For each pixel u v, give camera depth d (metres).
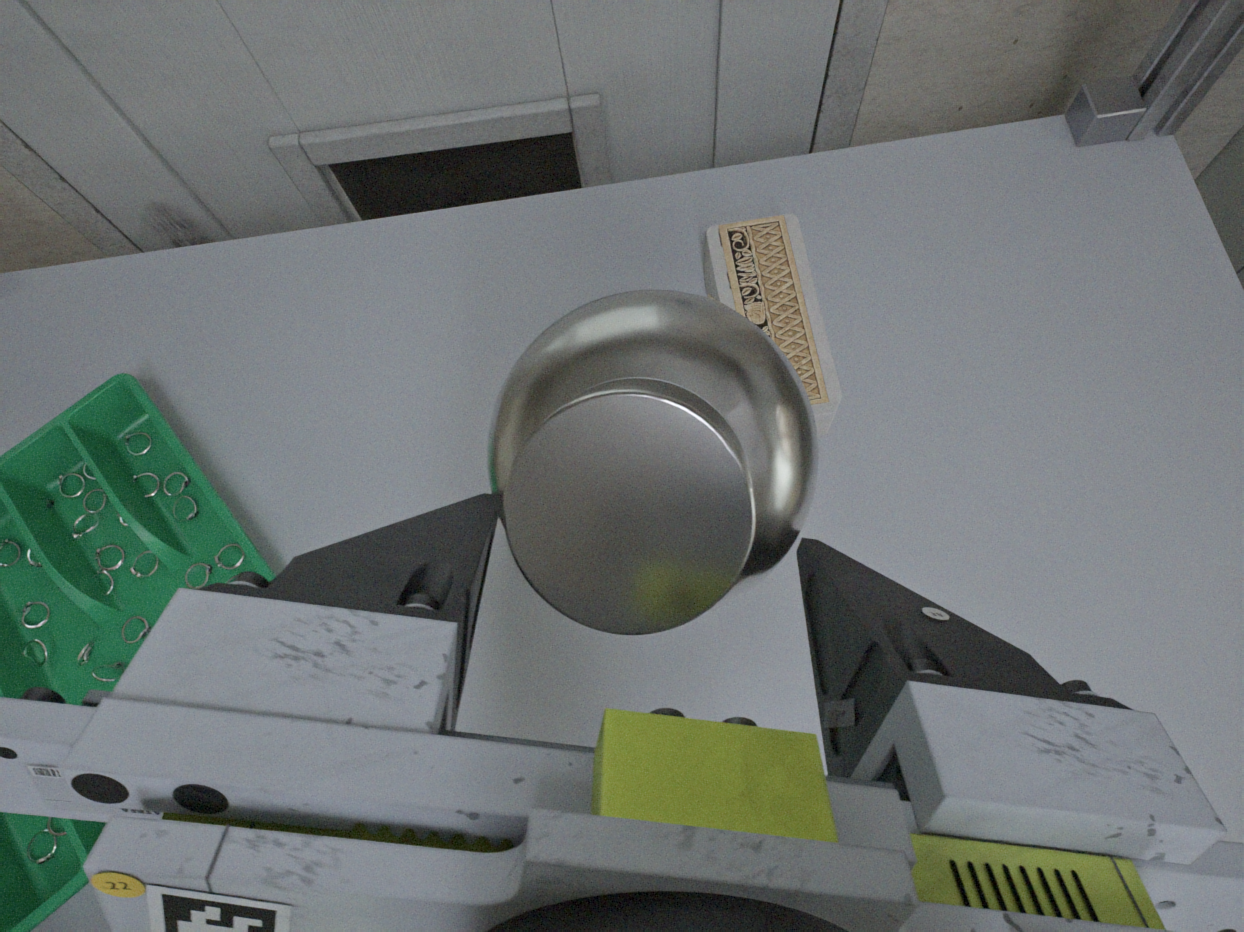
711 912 0.088
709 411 0.134
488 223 0.710
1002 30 0.834
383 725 0.109
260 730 0.105
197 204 0.973
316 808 0.101
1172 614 0.548
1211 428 0.590
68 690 0.595
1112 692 0.535
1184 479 0.579
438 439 0.641
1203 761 0.516
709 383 0.153
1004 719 0.127
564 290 0.679
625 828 0.091
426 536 0.159
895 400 0.619
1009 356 0.623
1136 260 0.642
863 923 0.093
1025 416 0.606
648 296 0.164
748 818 0.095
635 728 0.102
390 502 0.626
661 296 0.164
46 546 0.598
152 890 0.092
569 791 0.105
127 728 0.102
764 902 0.090
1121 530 0.571
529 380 0.161
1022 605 0.559
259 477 0.644
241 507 0.636
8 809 0.121
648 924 0.087
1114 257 0.645
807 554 0.188
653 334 0.155
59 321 0.713
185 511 0.637
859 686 0.150
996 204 0.671
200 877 0.091
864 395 0.623
